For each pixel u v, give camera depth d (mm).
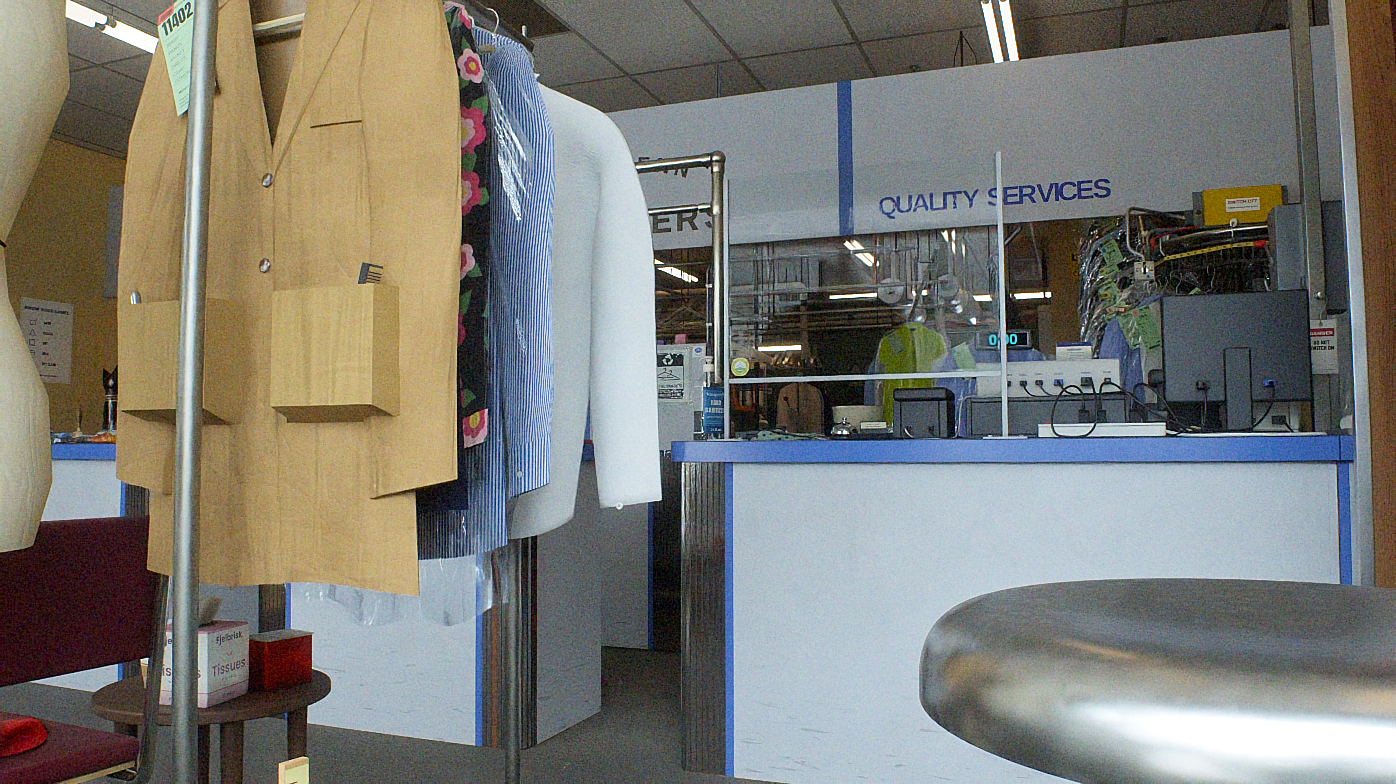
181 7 1288
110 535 1366
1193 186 4225
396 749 2977
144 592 1426
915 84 4678
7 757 1349
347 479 1151
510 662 1704
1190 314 2486
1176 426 2744
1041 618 488
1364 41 2204
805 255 5484
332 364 1112
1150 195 4285
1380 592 554
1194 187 4224
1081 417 2502
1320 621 505
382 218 1139
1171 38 4753
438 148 1130
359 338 1100
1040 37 4772
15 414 858
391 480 1127
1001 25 4522
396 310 1122
